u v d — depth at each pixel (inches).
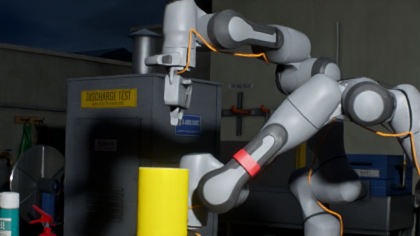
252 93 280.02
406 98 70.31
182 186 67.16
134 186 144.97
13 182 173.27
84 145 154.17
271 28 80.56
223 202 69.40
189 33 76.52
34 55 269.95
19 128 264.48
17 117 263.24
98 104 152.51
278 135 69.80
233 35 75.73
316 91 70.71
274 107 273.78
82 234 153.58
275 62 85.47
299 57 86.34
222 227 285.03
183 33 76.21
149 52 157.22
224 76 288.34
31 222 163.78
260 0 280.00
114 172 148.46
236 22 75.91
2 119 258.57
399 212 223.81
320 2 264.18
